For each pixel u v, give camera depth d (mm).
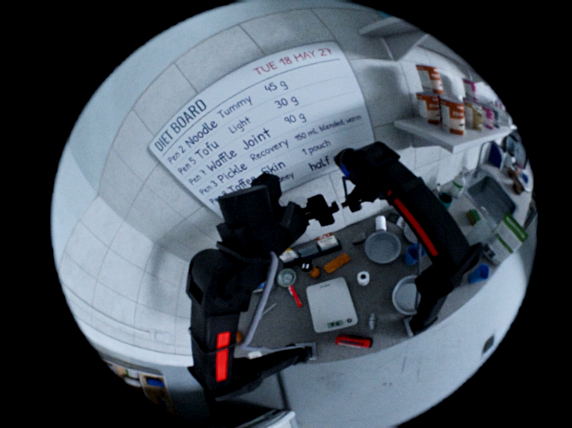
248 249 156
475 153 370
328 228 711
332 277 587
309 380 747
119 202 360
